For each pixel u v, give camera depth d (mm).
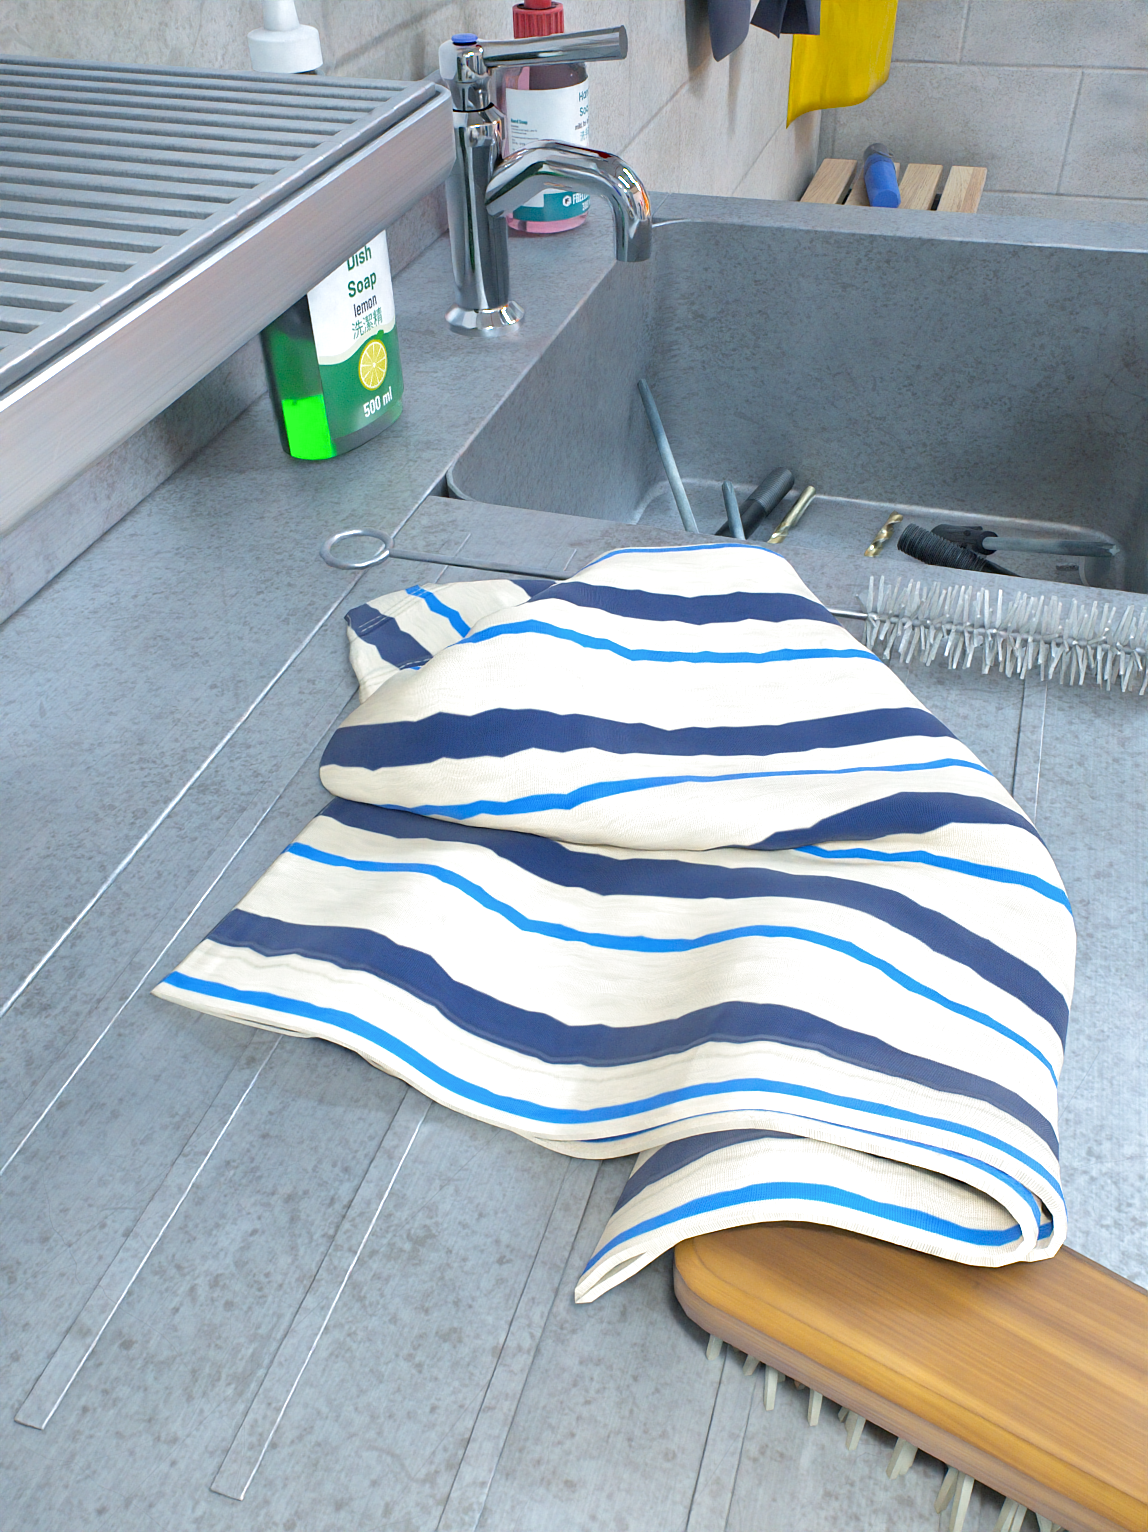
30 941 410
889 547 939
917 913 359
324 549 552
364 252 606
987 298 870
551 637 425
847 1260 275
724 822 392
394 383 659
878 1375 259
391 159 353
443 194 874
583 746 411
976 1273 272
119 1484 288
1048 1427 249
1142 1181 336
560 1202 334
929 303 883
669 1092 319
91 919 416
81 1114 361
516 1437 293
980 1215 274
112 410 259
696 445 998
